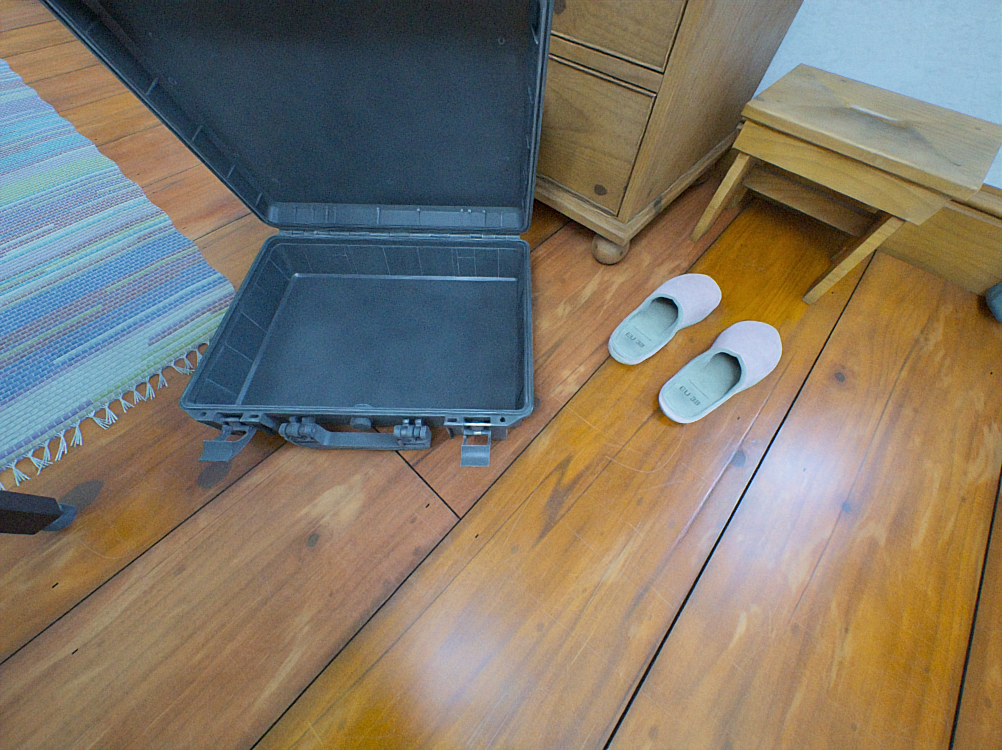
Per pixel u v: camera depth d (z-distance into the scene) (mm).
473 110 473
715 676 411
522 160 547
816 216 686
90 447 536
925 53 595
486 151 534
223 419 488
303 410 485
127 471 519
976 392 607
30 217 792
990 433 569
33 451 530
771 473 531
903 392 605
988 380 620
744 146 619
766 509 505
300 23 382
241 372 581
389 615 435
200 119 491
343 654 416
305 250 677
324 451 538
